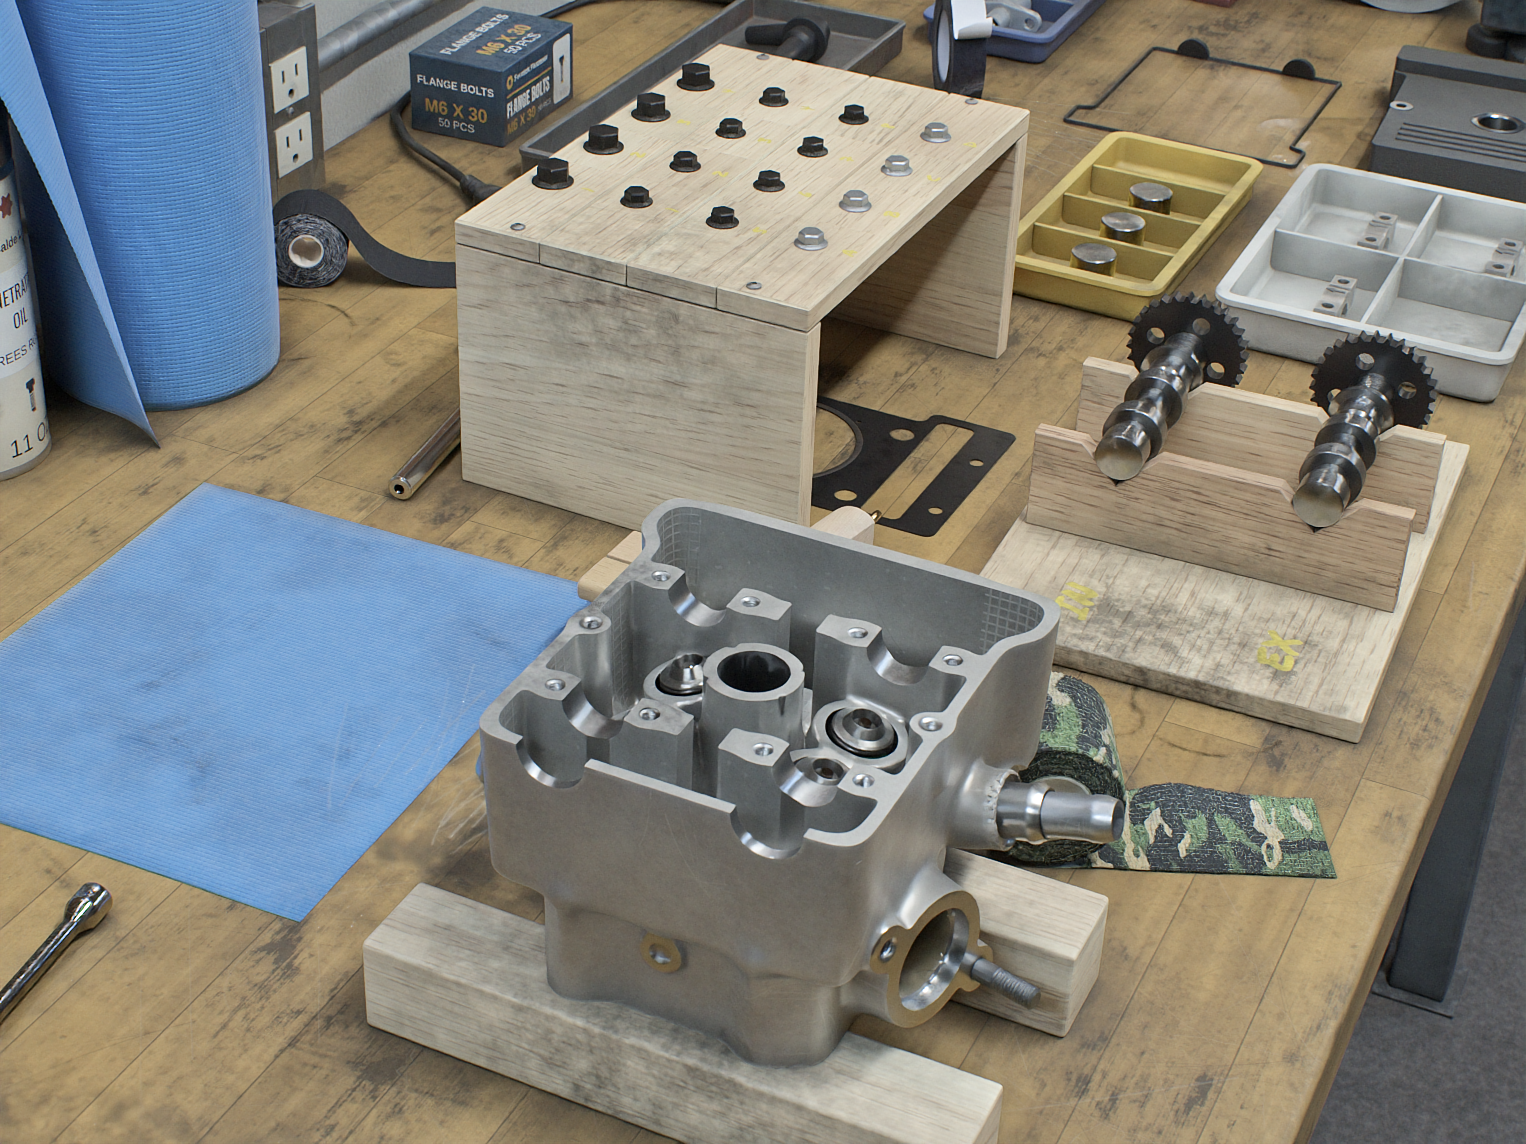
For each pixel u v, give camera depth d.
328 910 0.919
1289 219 1.432
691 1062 0.806
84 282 1.197
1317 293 1.388
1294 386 1.301
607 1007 0.825
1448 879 2.170
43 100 1.116
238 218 1.205
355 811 0.969
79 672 1.041
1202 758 1.020
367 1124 0.828
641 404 1.117
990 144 1.213
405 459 1.202
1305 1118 0.857
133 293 1.196
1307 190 1.460
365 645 1.066
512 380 1.144
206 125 1.168
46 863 0.936
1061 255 1.411
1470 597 1.133
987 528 1.168
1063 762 0.929
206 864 0.938
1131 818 0.982
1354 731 1.029
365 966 0.853
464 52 1.525
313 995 0.880
